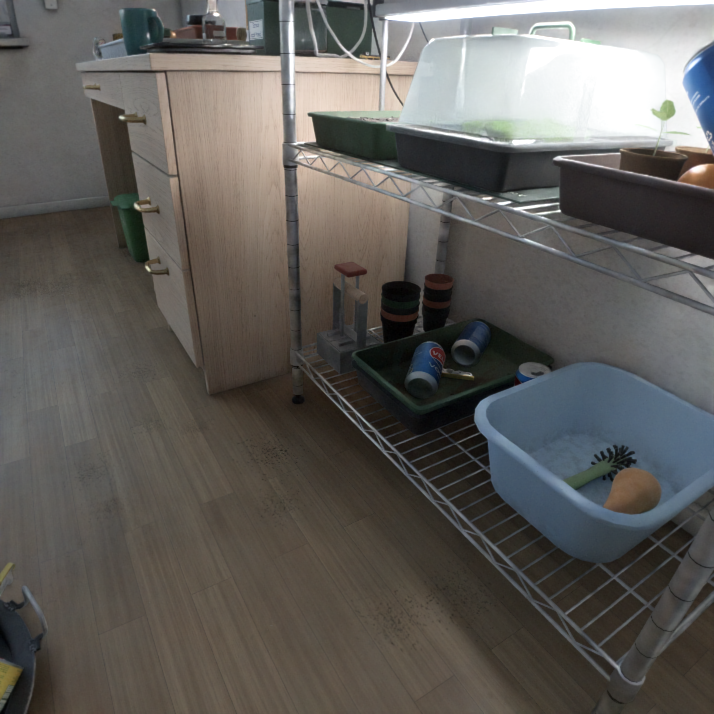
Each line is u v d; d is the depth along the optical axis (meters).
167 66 0.883
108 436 1.109
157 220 1.193
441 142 0.620
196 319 1.153
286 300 1.255
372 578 0.817
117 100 1.297
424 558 0.854
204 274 1.112
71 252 2.190
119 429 1.132
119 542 0.862
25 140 2.576
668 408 0.803
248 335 1.243
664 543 0.887
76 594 0.770
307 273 1.252
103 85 1.449
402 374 1.048
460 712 0.640
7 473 0.995
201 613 0.753
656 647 0.498
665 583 0.814
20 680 0.614
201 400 1.240
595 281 0.967
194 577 0.808
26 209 2.712
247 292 1.188
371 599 0.784
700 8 0.695
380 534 0.897
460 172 0.612
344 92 1.091
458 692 0.663
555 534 0.684
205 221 1.061
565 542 0.672
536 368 0.888
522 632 0.739
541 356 1.037
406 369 1.065
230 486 0.989
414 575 0.824
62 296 1.770
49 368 1.348
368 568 0.834
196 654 0.698
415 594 0.793
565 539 0.669
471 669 0.690
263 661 0.693
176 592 0.782
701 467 0.756
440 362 0.980
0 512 0.906
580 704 0.649
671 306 0.850
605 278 0.947
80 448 1.071
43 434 1.106
